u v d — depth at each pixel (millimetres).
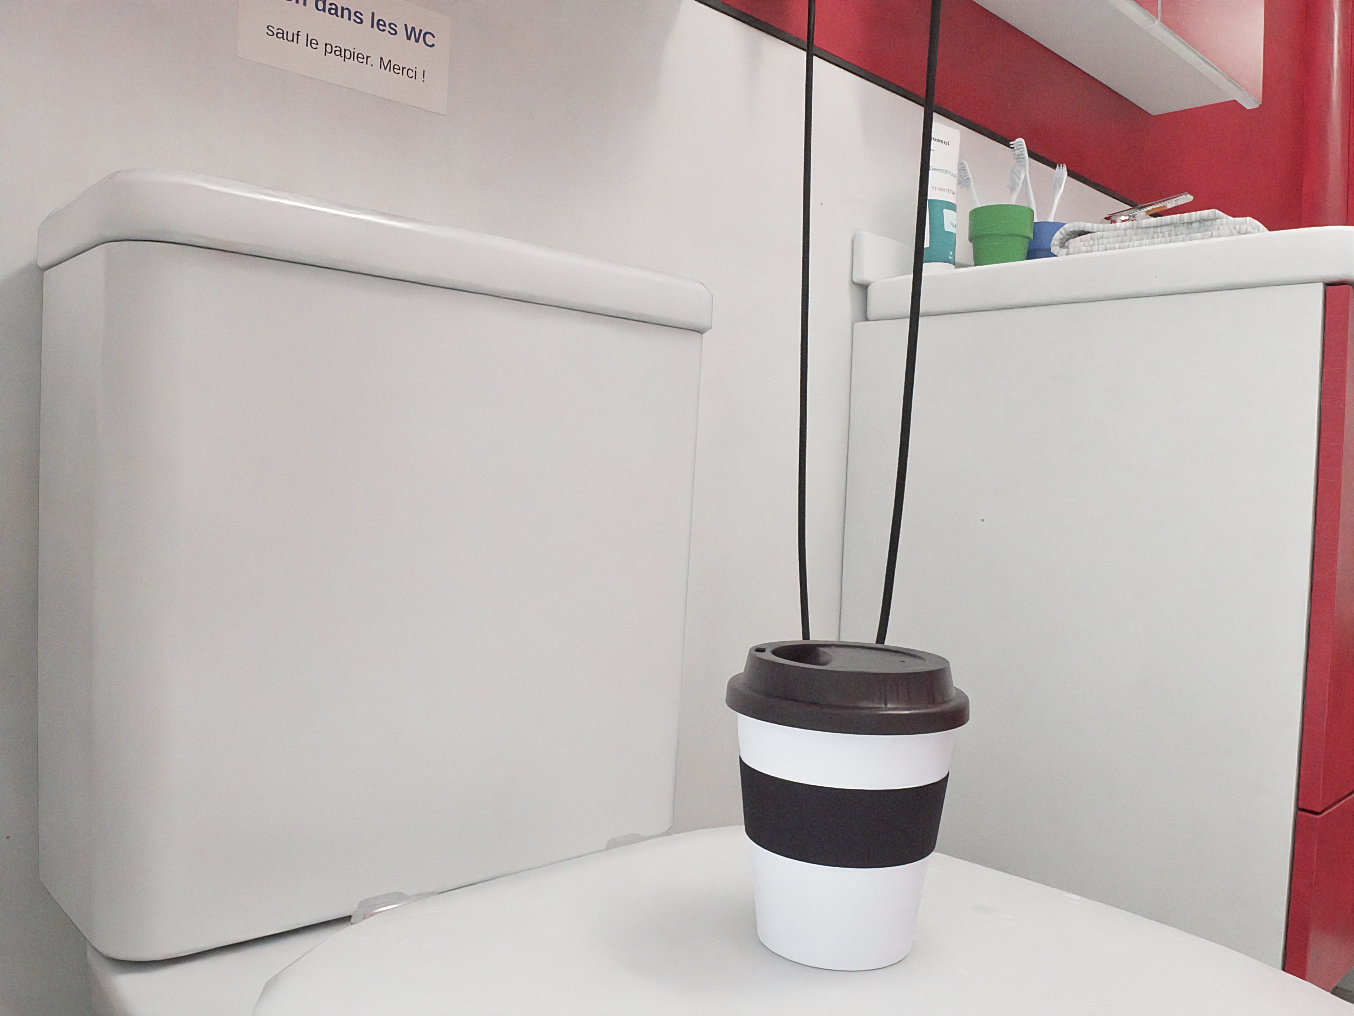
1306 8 2000
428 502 570
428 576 572
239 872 510
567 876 504
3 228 576
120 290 473
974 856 972
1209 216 830
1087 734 897
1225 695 817
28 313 586
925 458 1018
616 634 664
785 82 1000
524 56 802
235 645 504
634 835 609
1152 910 853
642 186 887
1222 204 1734
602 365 645
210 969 494
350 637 544
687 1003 382
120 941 484
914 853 411
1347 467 772
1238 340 814
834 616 1084
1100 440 894
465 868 598
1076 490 908
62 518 525
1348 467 773
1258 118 1836
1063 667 914
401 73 733
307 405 521
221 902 505
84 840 498
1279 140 1912
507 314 597
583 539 642
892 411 1046
